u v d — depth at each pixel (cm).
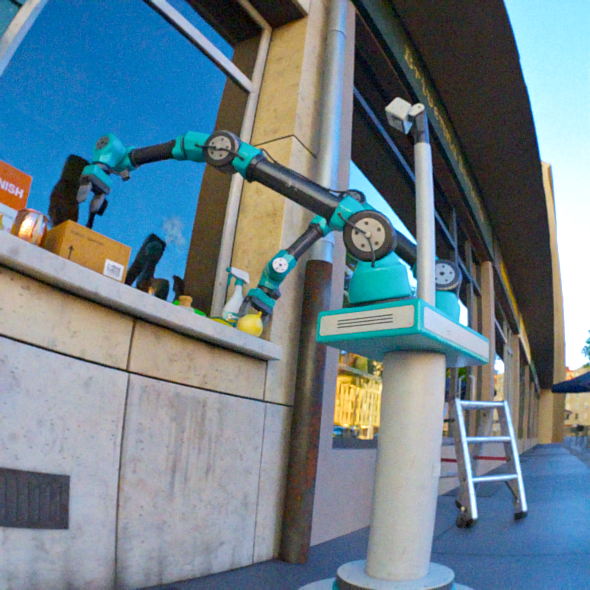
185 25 172.7
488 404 268.7
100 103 298.8
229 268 170.5
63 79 267.7
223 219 194.2
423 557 99.7
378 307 106.1
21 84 237.3
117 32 148.8
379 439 114.8
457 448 249.5
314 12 231.0
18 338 86.2
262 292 161.5
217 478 135.6
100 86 297.9
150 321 122.1
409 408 110.6
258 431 156.7
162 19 165.7
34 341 89.8
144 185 294.6
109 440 103.3
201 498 128.1
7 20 69.2
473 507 221.5
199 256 244.0
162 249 262.3
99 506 96.5
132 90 157.1
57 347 95.1
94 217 294.9
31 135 206.2
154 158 130.7
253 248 188.5
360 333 107.3
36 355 88.8
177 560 114.7
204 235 247.1
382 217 110.3
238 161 120.8
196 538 123.2
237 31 218.9
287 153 196.1
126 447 107.4
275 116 208.1
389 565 98.6
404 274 111.7
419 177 135.2
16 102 235.4
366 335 106.0
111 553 95.9
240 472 145.6
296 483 161.3
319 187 119.0
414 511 102.2
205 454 132.5
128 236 285.4
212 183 257.7
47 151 216.1
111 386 106.5
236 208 198.2
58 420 91.4
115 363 109.8
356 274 111.4
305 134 207.6
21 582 71.0
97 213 297.3
